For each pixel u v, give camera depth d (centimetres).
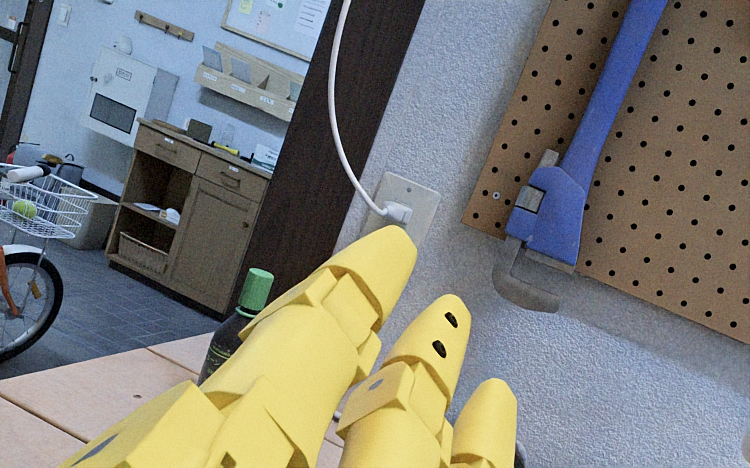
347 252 9.5
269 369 5.6
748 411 59.1
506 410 11.7
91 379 45.6
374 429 7.8
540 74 57.4
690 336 59.4
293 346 6.3
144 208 314.3
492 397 11.8
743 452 29.1
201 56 327.3
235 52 321.7
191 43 327.7
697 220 55.9
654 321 60.0
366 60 62.7
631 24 52.4
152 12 330.5
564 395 62.9
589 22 55.9
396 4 61.3
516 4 59.3
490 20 60.0
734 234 55.3
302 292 7.4
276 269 67.8
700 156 55.2
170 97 331.7
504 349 63.7
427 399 9.3
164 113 332.6
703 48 54.1
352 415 8.6
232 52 322.0
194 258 305.5
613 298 60.6
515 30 59.6
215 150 294.6
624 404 61.6
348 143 64.2
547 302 55.8
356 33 62.6
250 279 46.0
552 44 56.8
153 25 329.8
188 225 303.9
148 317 279.1
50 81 349.8
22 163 328.0
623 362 61.2
